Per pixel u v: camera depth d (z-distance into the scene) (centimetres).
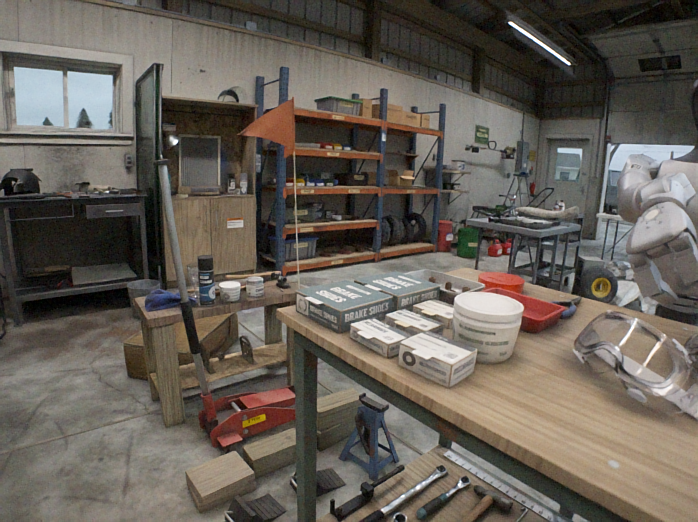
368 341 55.8
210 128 348.1
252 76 376.6
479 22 625.7
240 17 371.8
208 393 136.0
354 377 58.2
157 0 318.5
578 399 42.1
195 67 338.7
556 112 773.1
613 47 554.3
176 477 122.1
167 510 108.0
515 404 41.6
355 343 57.3
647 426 36.4
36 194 227.1
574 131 733.0
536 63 735.2
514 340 51.4
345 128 464.4
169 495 114.0
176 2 314.8
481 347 50.7
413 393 45.4
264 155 397.2
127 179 322.0
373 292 68.9
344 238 497.0
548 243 352.4
